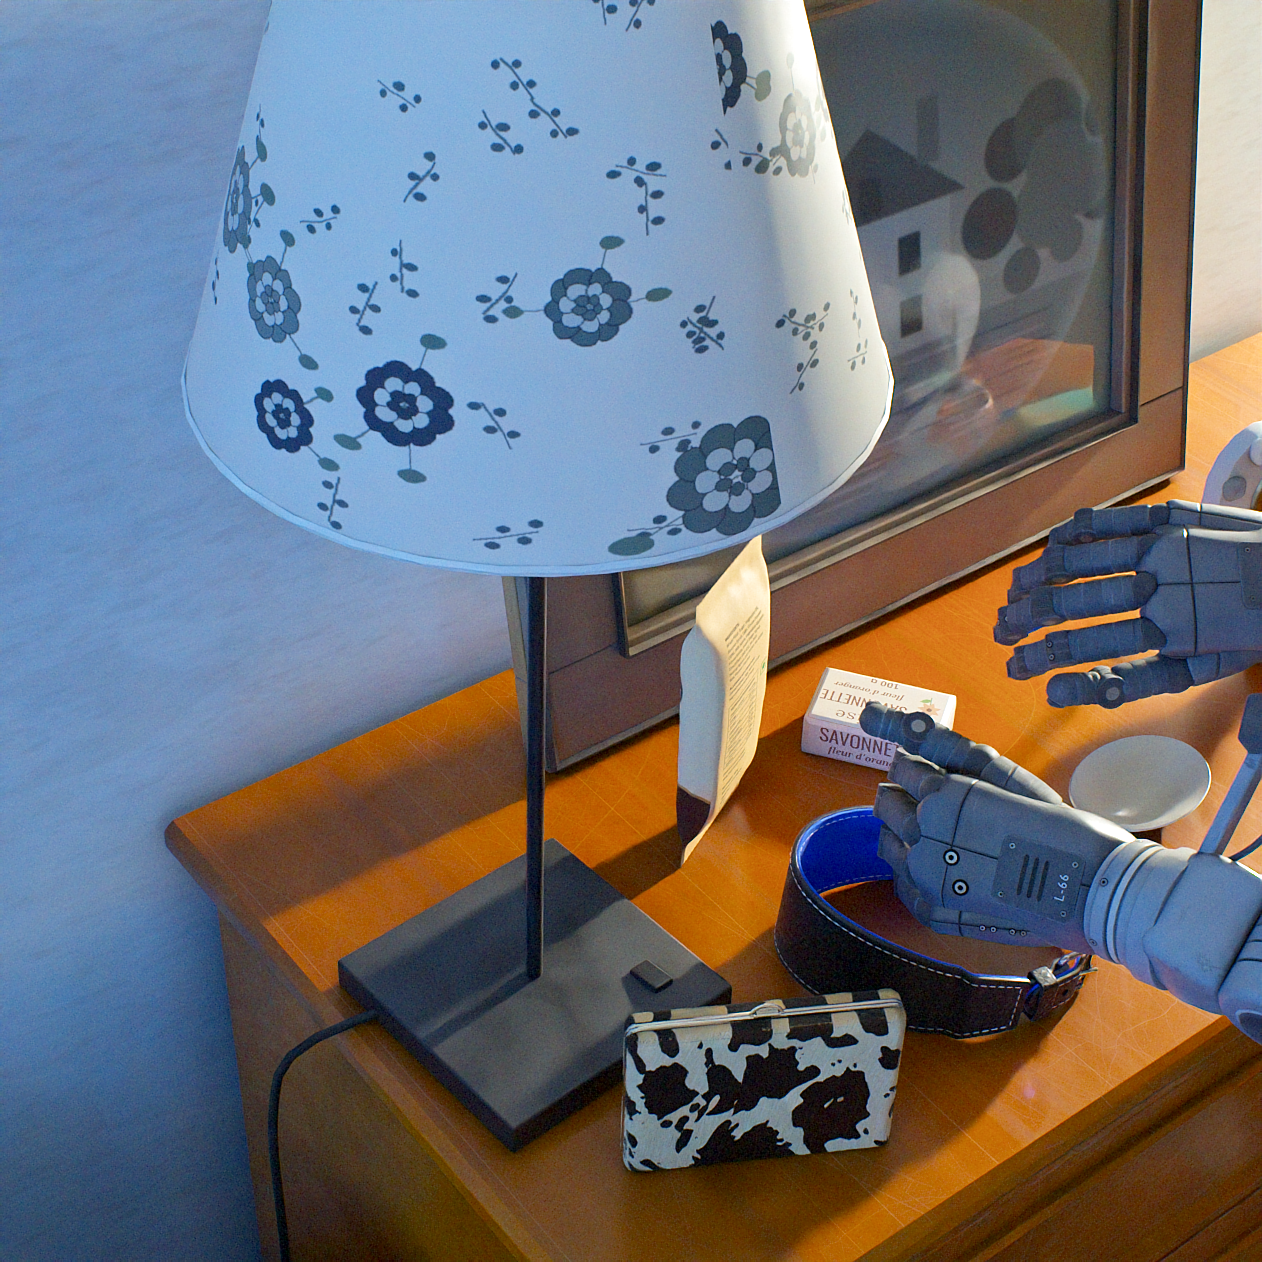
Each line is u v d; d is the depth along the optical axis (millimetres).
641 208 746
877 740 1245
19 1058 1253
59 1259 1364
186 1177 1399
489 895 1151
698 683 1118
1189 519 1084
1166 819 1215
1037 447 1405
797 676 1324
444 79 727
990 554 1406
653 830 1218
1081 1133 1073
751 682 1155
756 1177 1037
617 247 748
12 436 1038
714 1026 991
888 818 1110
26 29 938
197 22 986
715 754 1146
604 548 786
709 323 771
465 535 783
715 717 1130
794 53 779
